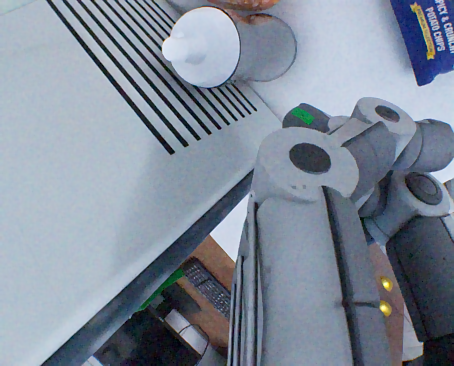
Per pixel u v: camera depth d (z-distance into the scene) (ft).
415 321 0.240
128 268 0.389
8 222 0.301
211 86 0.620
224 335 3.455
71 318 0.300
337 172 0.168
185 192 0.539
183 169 0.568
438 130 0.236
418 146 0.234
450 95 0.708
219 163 0.654
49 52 0.481
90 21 0.618
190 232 0.515
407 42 0.651
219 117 0.759
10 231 0.298
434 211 0.269
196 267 2.770
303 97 0.983
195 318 3.647
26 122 0.384
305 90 0.966
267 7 0.795
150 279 0.412
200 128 0.677
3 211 0.303
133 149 0.509
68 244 0.345
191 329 3.885
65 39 0.529
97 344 0.313
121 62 0.614
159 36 0.790
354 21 0.760
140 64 0.658
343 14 0.766
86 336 0.308
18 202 0.323
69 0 0.605
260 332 0.197
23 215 0.320
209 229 0.549
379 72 0.800
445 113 0.741
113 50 0.618
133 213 0.441
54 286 0.305
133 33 0.710
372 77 0.820
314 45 0.867
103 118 0.497
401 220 0.295
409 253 0.263
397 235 0.296
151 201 0.477
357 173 0.169
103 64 0.570
